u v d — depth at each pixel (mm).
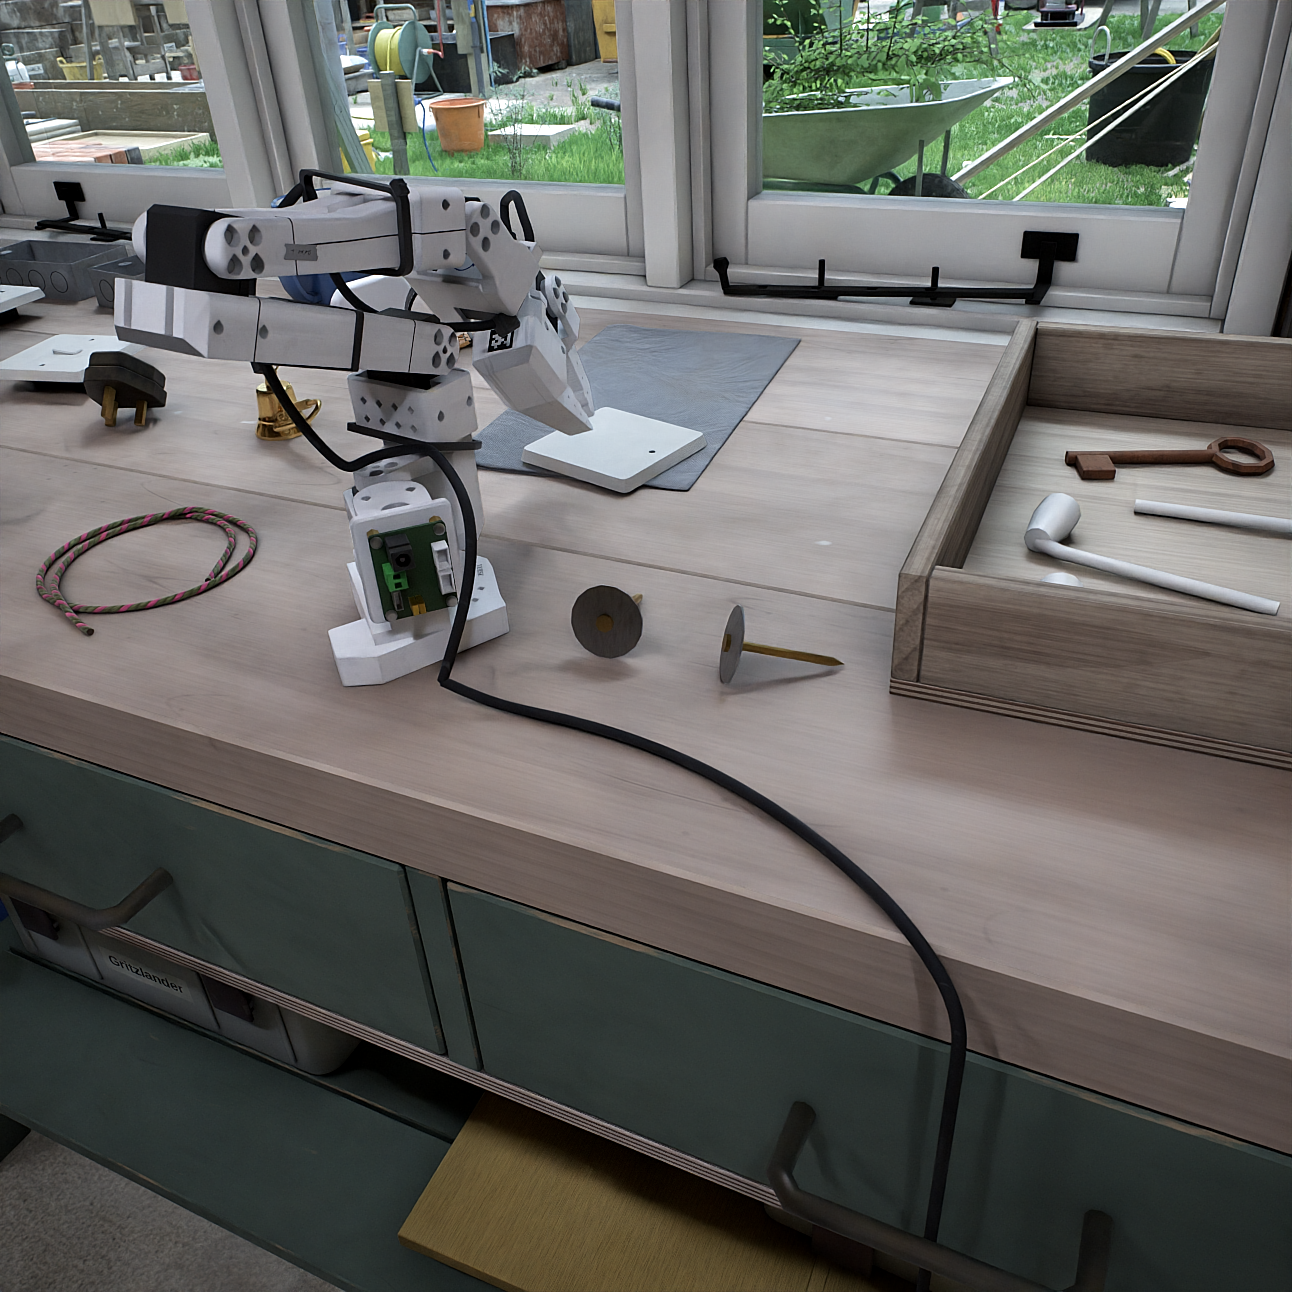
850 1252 779
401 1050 565
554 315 602
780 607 552
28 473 743
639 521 638
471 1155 889
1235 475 628
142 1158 952
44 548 649
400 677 519
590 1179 867
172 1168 942
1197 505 601
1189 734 442
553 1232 833
